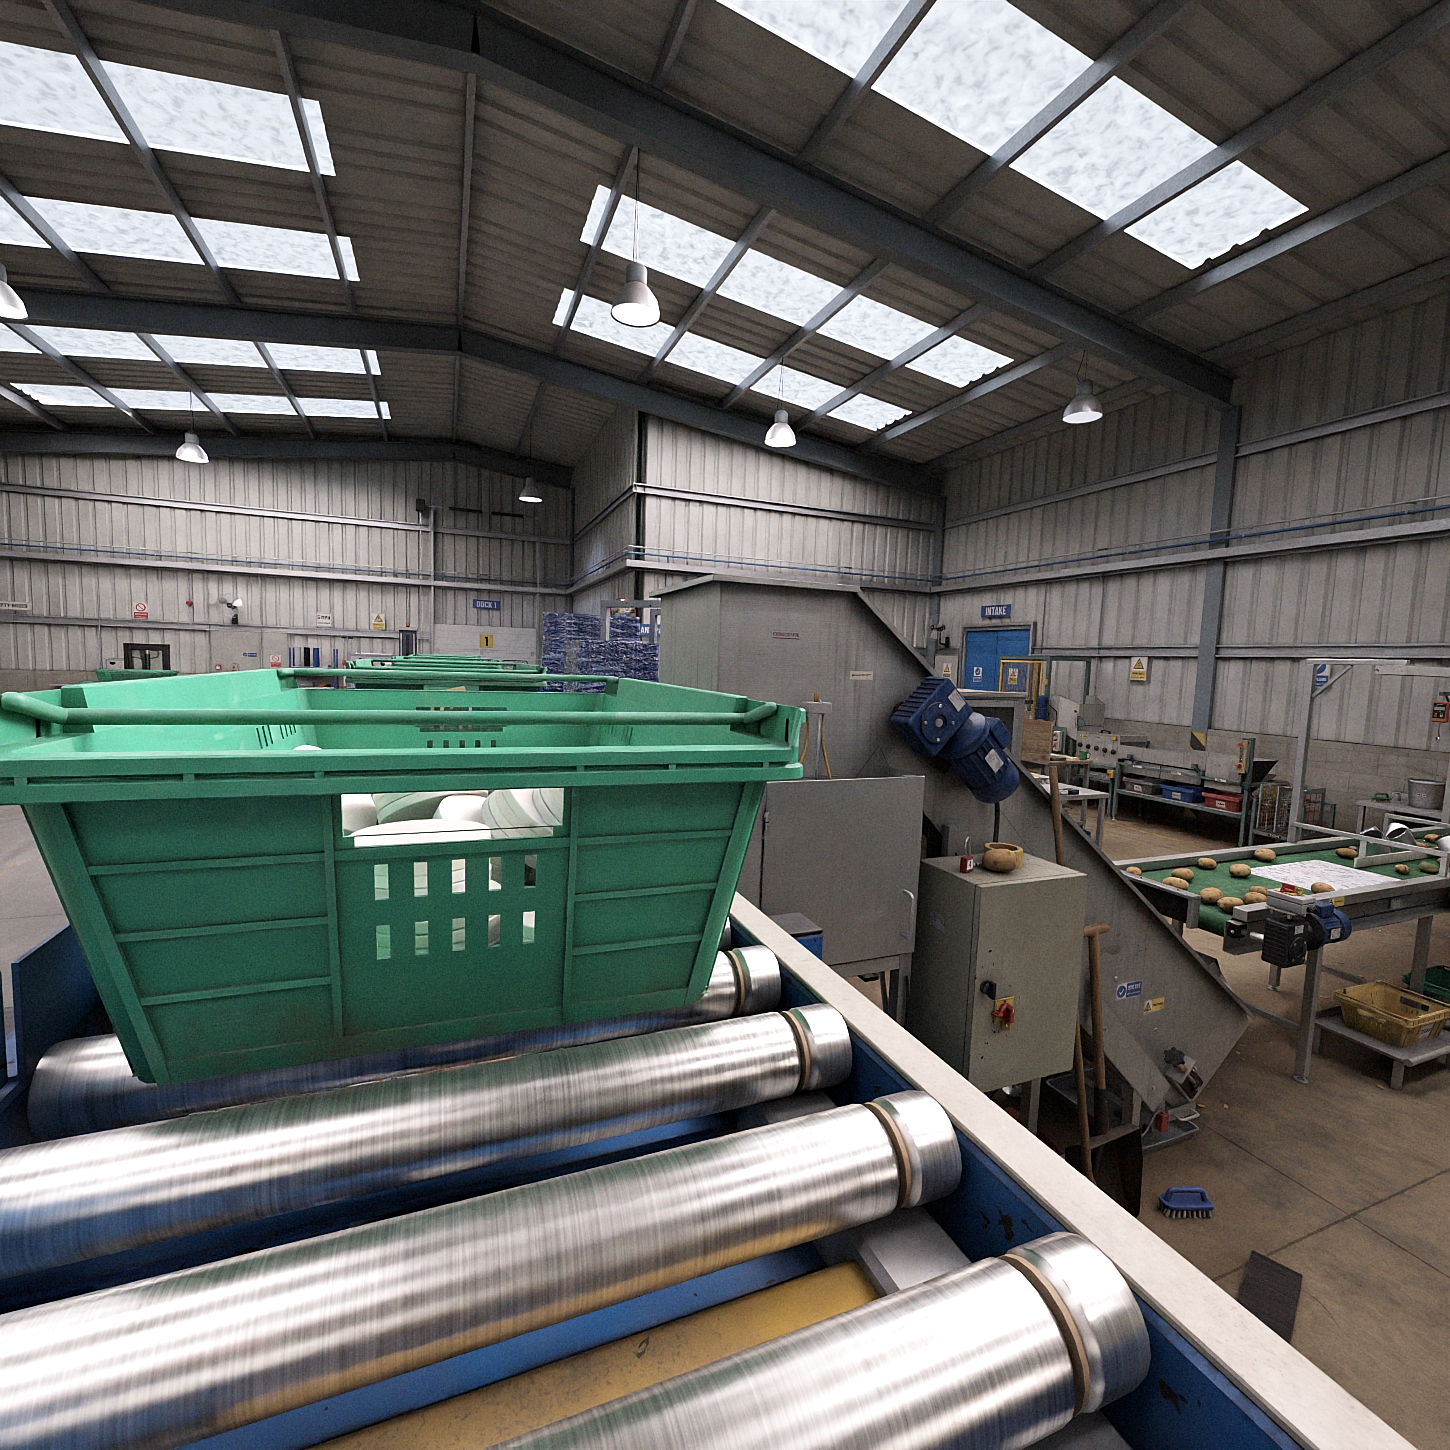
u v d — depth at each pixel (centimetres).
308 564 1466.7
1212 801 776.1
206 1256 35.7
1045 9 456.4
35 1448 21.0
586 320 951.4
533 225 757.2
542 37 509.0
